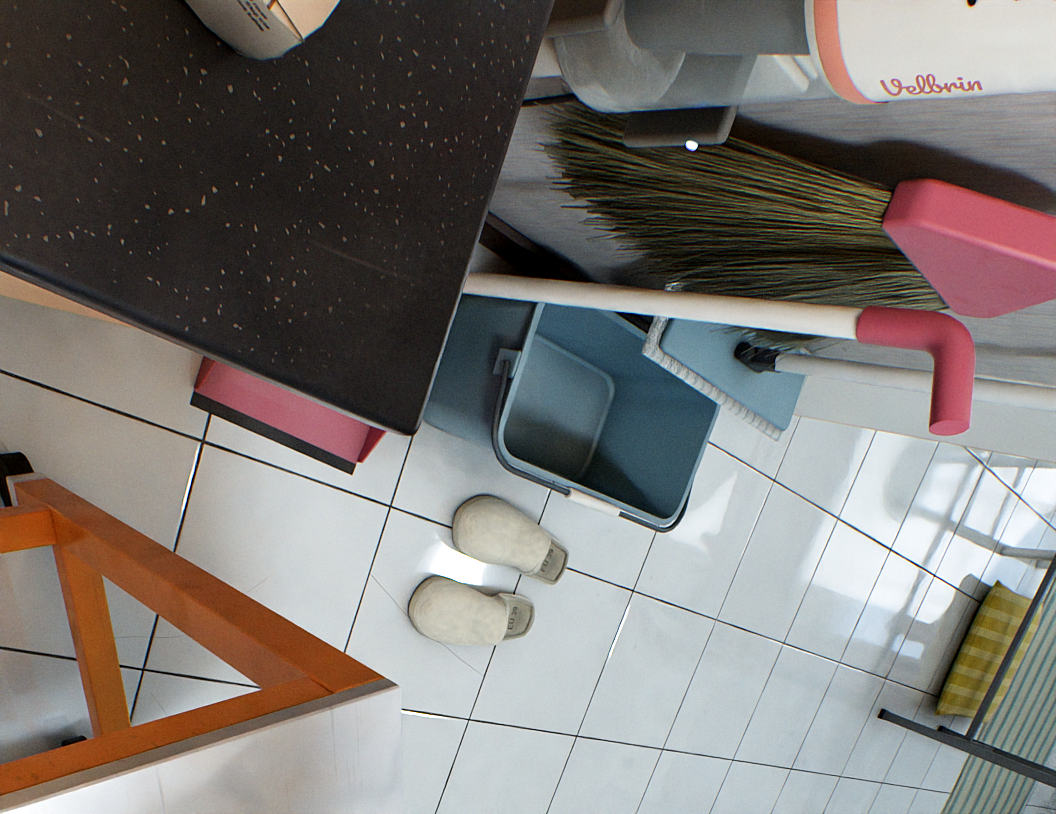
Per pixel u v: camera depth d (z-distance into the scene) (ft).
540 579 5.320
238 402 3.896
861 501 7.253
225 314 0.869
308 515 4.319
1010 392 3.214
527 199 3.666
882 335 2.274
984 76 1.173
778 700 7.699
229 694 4.443
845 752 8.887
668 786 7.184
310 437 4.162
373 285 0.948
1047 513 9.568
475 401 4.111
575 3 1.429
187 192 0.808
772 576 6.906
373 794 1.994
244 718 1.797
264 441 4.042
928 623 8.875
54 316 3.361
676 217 2.649
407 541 4.727
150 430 3.728
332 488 4.340
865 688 8.602
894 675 8.872
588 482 5.228
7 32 0.691
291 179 0.857
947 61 1.177
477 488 4.867
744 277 2.816
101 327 3.470
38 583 3.698
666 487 4.941
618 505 4.598
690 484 4.871
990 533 8.922
